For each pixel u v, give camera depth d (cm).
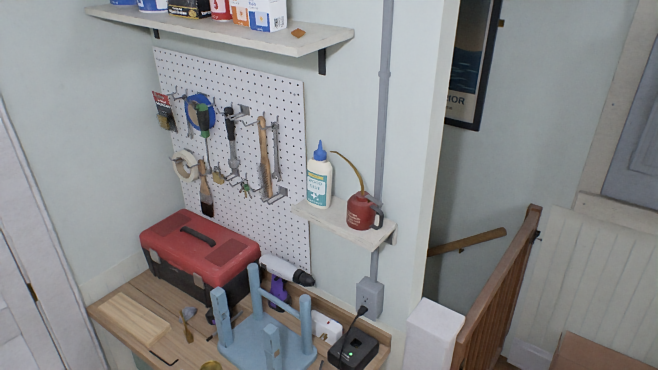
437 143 106.7
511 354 236.4
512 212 203.7
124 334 144.1
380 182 112.8
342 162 119.4
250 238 157.6
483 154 200.2
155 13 117.1
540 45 168.5
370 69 102.2
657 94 143.3
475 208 214.2
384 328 137.7
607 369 203.0
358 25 99.4
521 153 189.9
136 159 155.4
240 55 125.4
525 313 222.3
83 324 156.0
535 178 190.8
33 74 122.6
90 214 147.8
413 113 100.4
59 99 129.7
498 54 178.7
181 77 142.0
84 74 133.2
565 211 189.0
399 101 101.2
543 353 225.0
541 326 220.0
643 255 178.3
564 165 181.6
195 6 108.8
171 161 167.5
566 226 191.5
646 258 178.1
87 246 150.4
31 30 119.2
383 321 137.0
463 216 220.1
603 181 173.7
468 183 210.8
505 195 202.3
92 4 129.3
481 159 201.8
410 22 92.0
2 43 115.0
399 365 141.0
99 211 150.1
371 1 95.1
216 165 151.1
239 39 94.7
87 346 160.0
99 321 150.5
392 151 108.2
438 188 221.9
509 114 186.0
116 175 151.1
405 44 94.6
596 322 202.1
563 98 171.5
